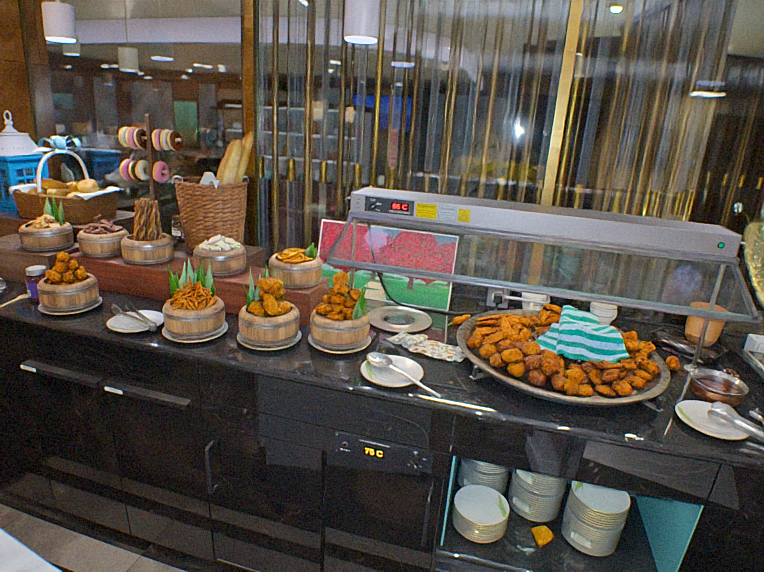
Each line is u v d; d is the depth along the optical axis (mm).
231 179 1867
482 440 1266
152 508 1701
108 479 1718
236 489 1557
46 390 1661
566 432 1155
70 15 1771
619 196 1938
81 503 1809
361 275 1920
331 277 1952
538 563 1368
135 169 1925
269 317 1405
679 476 1156
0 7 2058
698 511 1178
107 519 1795
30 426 1749
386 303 1881
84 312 1603
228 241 1706
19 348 1634
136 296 1775
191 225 1881
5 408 1759
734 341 1736
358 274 1923
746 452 1088
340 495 1478
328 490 1485
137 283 1757
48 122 2399
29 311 1577
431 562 1469
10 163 2031
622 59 1783
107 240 1788
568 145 1906
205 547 1690
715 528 1172
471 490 1535
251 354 1405
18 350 1638
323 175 2178
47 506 1947
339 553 1557
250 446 1483
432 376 1353
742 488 1123
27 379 1671
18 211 2097
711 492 1147
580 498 1392
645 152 1883
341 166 2152
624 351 1396
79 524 1878
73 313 1557
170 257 1815
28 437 1773
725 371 1427
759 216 4236
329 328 1408
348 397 1333
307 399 1371
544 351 1308
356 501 1469
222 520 1621
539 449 1231
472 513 1443
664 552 1333
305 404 1378
